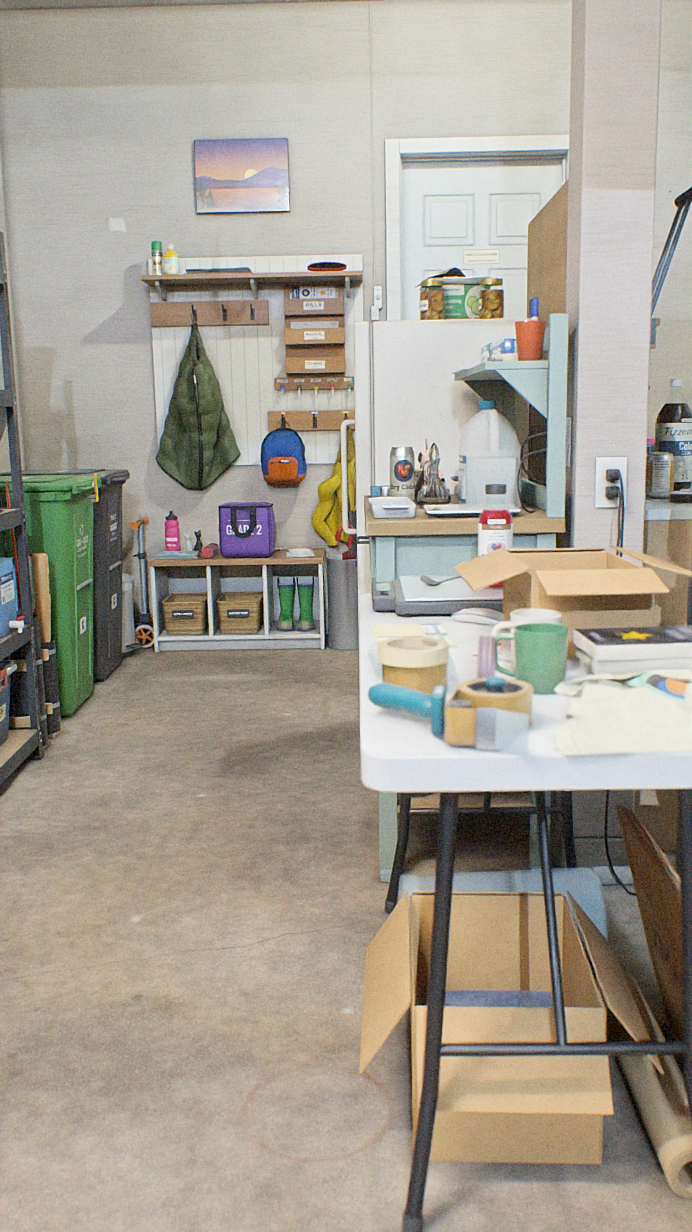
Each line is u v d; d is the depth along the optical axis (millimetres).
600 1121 1598
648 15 2199
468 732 1263
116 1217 1523
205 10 5022
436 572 2462
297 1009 2048
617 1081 1809
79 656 4167
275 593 5517
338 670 4764
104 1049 1930
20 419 5375
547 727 1352
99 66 5076
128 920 2425
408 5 5005
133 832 2941
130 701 4309
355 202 5175
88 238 5226
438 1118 1610
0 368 5086
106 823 3011
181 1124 1721
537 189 5240
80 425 5399
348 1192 1563
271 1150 1655
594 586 1631
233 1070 1860
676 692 1411
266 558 5125
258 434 5380
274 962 2226
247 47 5050
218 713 4109
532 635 1490
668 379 5312
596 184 2263
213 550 5207
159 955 2264
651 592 1610
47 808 3137
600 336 2322
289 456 5259
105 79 5087
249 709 4157
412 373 3177
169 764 3514
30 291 5278
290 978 2161
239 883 2606
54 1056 1912
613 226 2279
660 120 5084
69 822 3024
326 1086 1811
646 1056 1743
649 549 2592
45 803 3178
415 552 2454
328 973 2177
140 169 5161
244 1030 1981
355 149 5129
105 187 5180
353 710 4114
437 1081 1473
